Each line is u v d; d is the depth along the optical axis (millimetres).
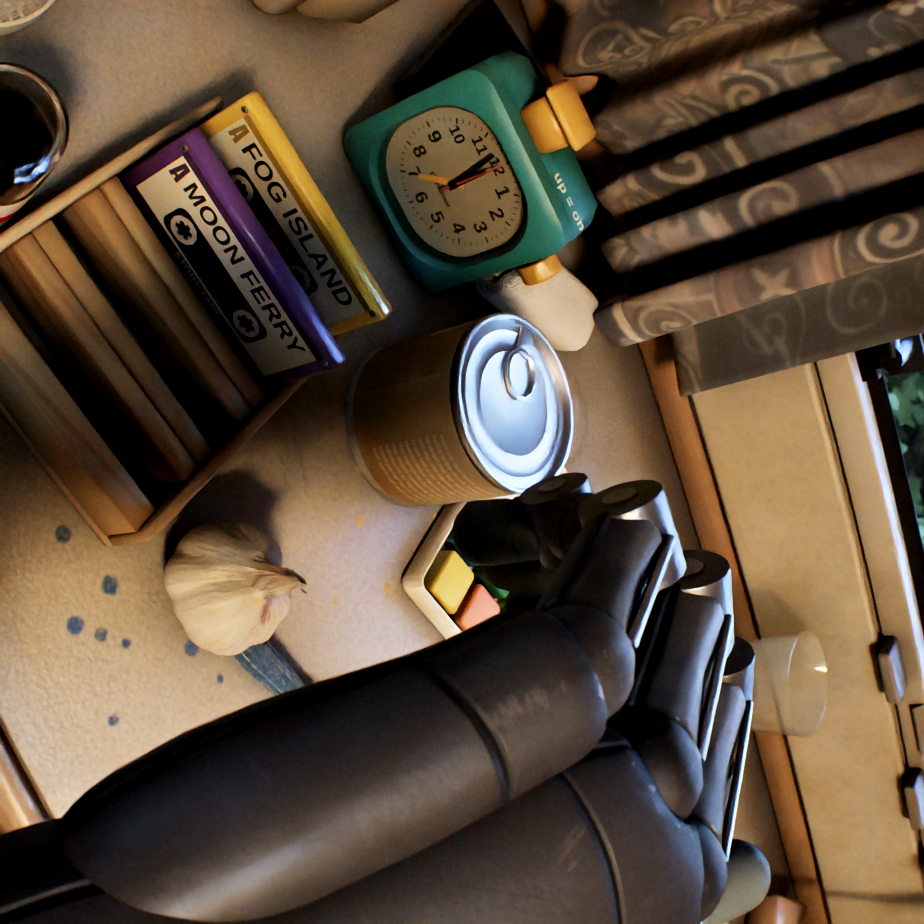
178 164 323
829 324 527
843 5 458
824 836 691
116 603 348
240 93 423
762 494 623
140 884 105
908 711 623
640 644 168
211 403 365
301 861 111
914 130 423
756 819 707
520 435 435
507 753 122
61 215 337
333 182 461
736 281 479
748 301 489
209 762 115
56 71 352
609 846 128
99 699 336
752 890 209
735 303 492
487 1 550
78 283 320
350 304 378
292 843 111
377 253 478
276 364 368
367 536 448
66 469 322
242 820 110
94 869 105
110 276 345
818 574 619
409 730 119
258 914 110
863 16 434
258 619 349
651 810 134
